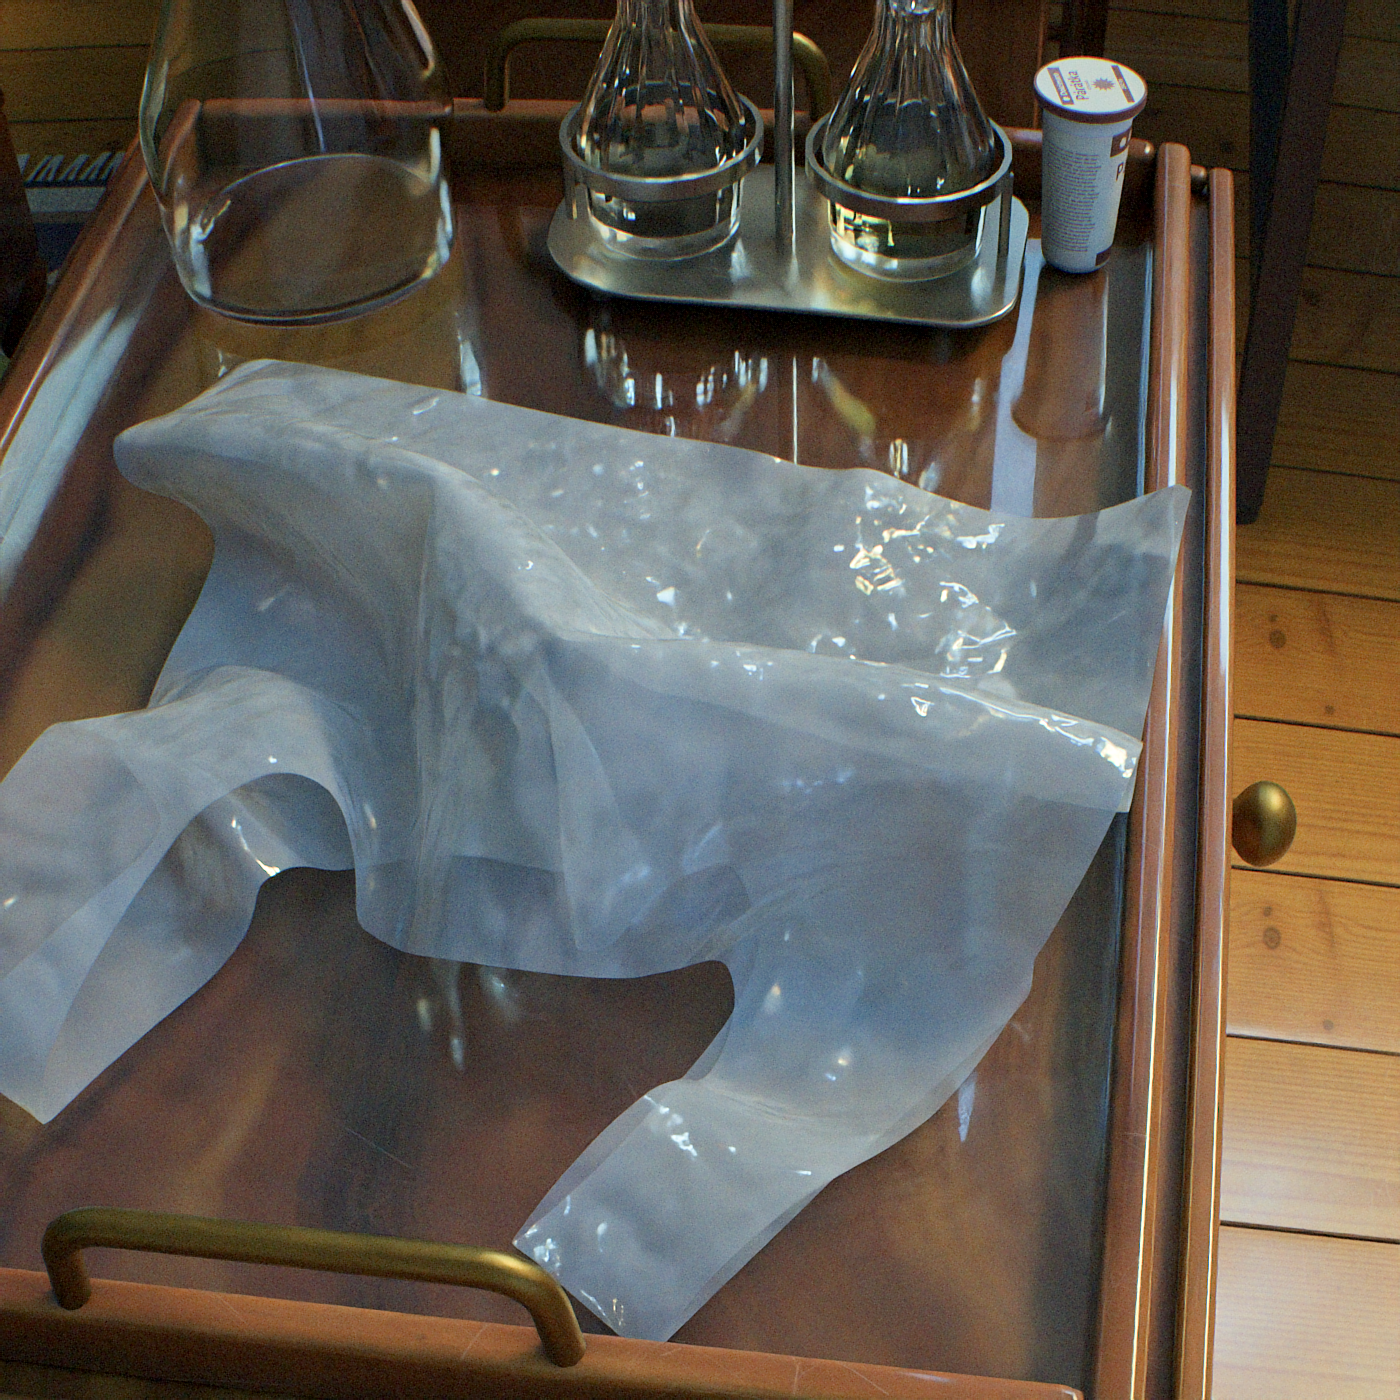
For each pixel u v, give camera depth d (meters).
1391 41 2.219
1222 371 0.794
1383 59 2.199
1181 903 0.684
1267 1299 1.476
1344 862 1.652
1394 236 2.036
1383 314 1.974
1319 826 1.669
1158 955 0.635
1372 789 1.687
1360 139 2.120
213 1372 0.600
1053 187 0.793
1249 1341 1.462
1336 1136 1.536
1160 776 0.667
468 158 0.866
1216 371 0.794
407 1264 0.546
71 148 2.149
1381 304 1.981
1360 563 1.808
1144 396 0.782
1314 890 1.640
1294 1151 1.531
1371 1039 1.575
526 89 1.138
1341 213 2.053
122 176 0.835
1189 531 0.764
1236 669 1.748
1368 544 1.819
